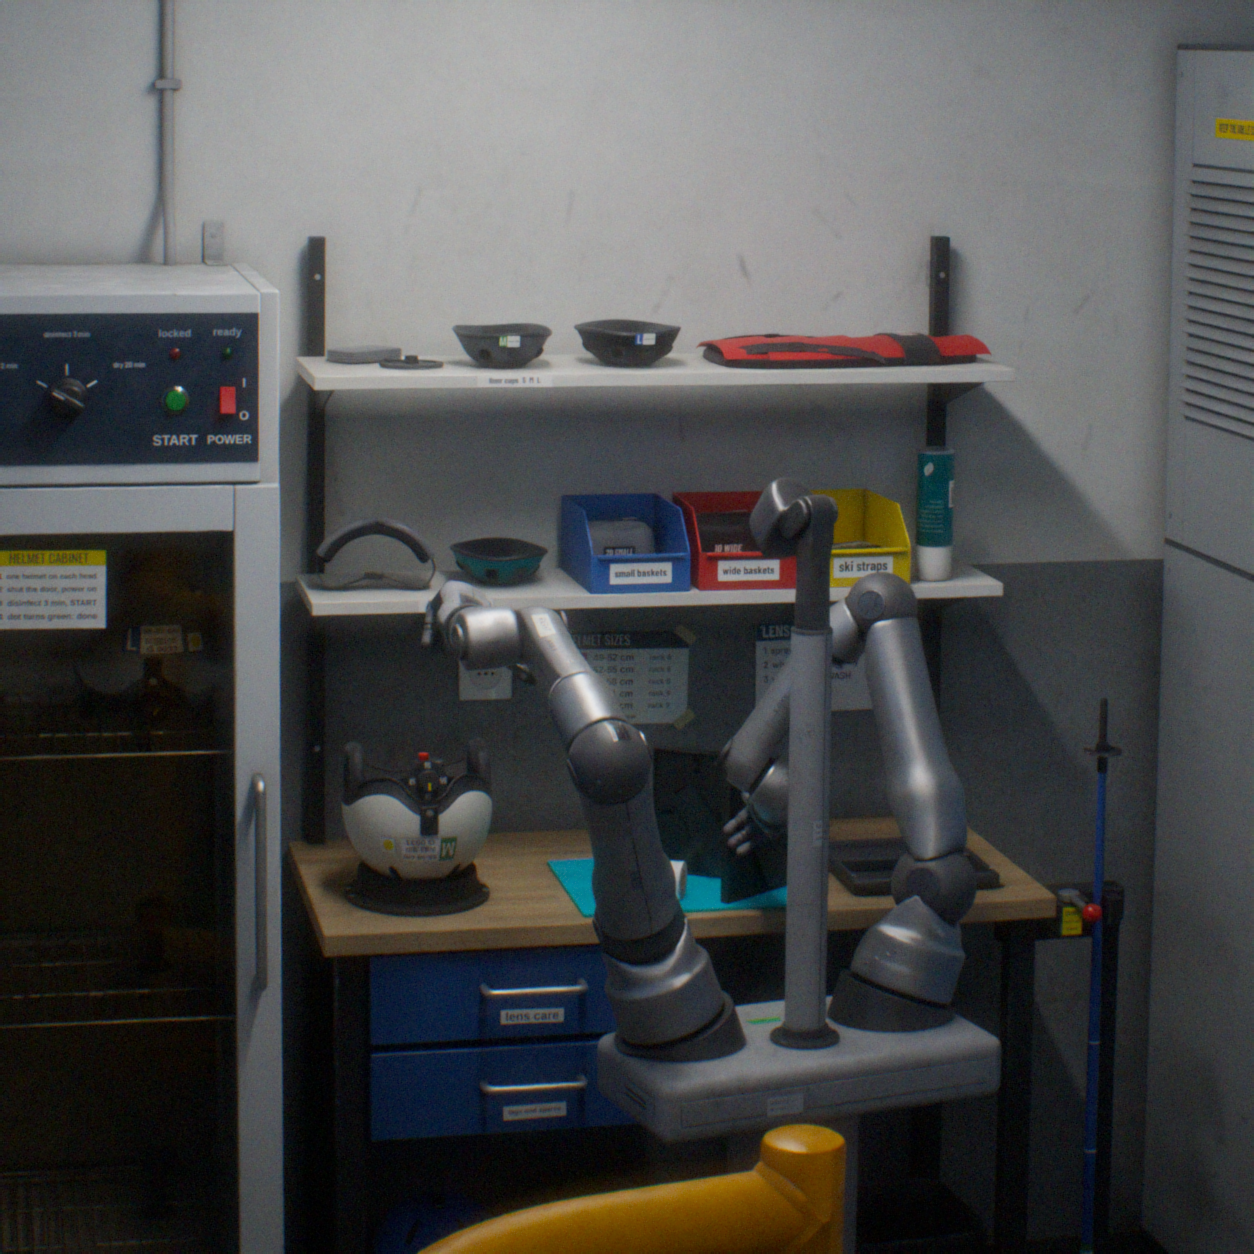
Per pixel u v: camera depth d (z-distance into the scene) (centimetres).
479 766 444.8
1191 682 496.0
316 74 471.0
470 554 461.4
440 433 480.1
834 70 490.6
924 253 496.6
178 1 465.1
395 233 475.9
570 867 463.9
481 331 468.2
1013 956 455.6
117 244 465.9
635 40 482.5
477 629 378.7
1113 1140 517.3
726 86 486.6
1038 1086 513.2
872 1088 389.1
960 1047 394.9
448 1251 264.6
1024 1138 458.4
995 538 503.4
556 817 489.5
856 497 491.0
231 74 467.9
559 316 483.1
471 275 479.3
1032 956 456.3
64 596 413.3
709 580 463.3
